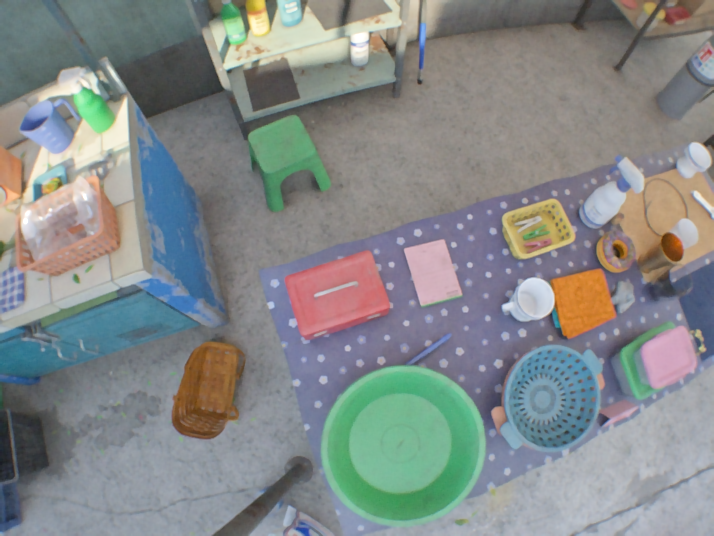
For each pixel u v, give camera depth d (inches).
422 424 34.40
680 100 77.97
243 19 64.28
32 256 36.99
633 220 42.50
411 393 35.08
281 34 62.81
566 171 78.22
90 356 62.89
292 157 67.47
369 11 64.12
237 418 62.56
